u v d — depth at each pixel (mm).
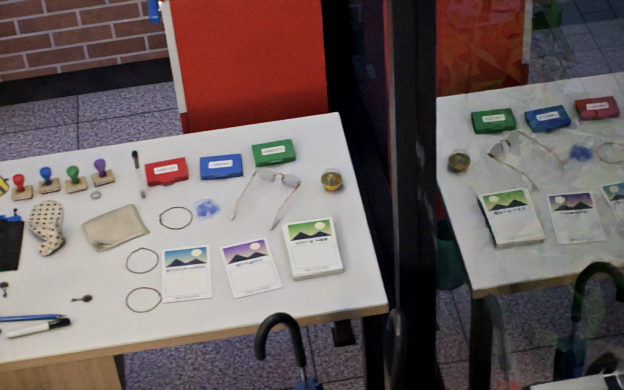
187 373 3380
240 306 2528
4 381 2505
